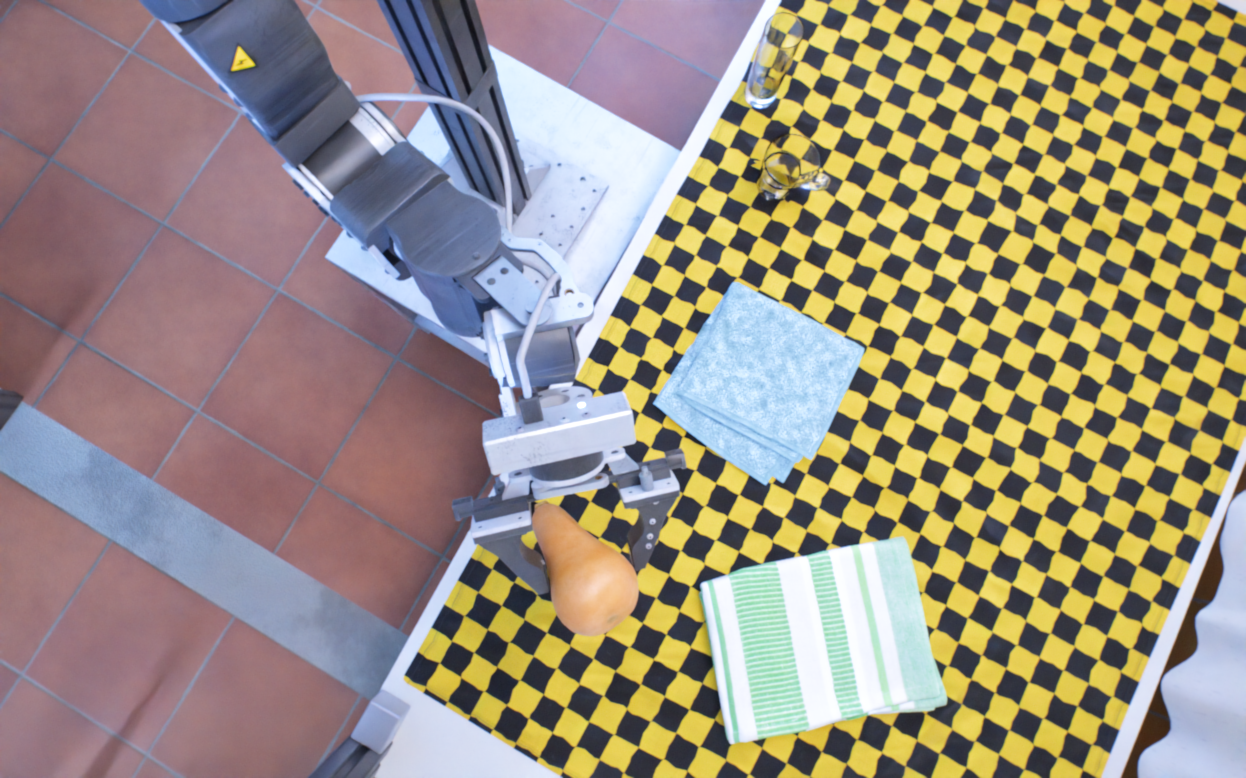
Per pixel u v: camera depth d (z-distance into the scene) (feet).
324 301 4.776
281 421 4.648
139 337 4.730
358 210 1.407
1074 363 2.353
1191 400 2.336
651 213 2.428
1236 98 2.506
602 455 1.483
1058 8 2.557
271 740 4.342
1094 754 2.163
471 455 4.621
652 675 2.191
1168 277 2.401
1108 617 2.226
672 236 2.413
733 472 2.290
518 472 1.502
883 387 2.336
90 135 4.952
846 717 2.112
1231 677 2.042
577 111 3.336
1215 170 2.463
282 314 4.760
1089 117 2.491
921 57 2.523
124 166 4.917
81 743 4.333
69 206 4.869
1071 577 2.245
